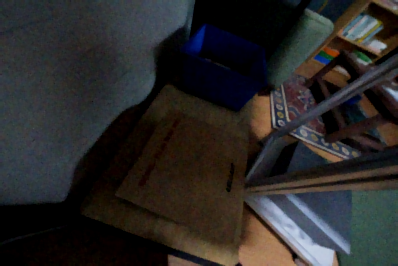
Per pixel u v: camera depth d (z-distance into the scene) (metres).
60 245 0.282
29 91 0.192
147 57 0.486
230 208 0.329
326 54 1.801
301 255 0.475
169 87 0.636
